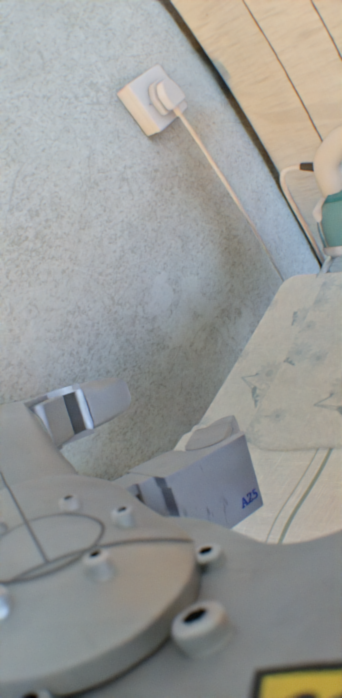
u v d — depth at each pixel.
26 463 0.101
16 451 0.105
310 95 0.616
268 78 0.633
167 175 0.646
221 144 0.718
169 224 0.654
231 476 0.128
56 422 0.180
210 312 0.720
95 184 0.567
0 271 0.494
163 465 0.127
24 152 0.498
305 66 0.578
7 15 0.457
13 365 0.512
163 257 0.650
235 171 0.744
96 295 0.581
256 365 0.435
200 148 0.687
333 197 0.454
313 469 0.310
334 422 0.330
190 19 0.610
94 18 0.538
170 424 0.679
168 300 0.661
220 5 0.562
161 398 0.664
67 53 0.519
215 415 0.422
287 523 0.293
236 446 0.131
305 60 0.569
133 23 0.582
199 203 0.691
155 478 0.118
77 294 0.563
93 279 0.576
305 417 0.352
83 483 0.077
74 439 0.200
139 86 0.558
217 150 0.713
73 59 0.526
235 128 0.741
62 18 0.506
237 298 0.762
